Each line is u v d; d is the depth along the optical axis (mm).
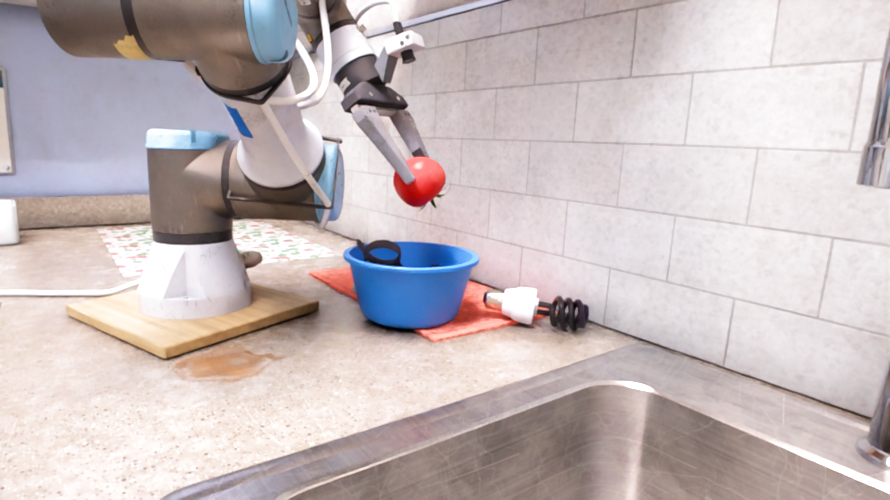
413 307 596
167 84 1264
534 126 728
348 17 631
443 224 913
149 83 1241
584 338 621
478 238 842
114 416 403
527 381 490
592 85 646
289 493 324
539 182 730
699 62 539
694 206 558
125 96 1217
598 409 503
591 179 660
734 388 495
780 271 496
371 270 591
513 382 496
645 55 587
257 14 361
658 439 484
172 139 562
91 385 450
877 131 223
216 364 504
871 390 444
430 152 925
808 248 475
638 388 496
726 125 524
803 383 487
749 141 508
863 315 445
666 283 591
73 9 359
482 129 813
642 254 612
